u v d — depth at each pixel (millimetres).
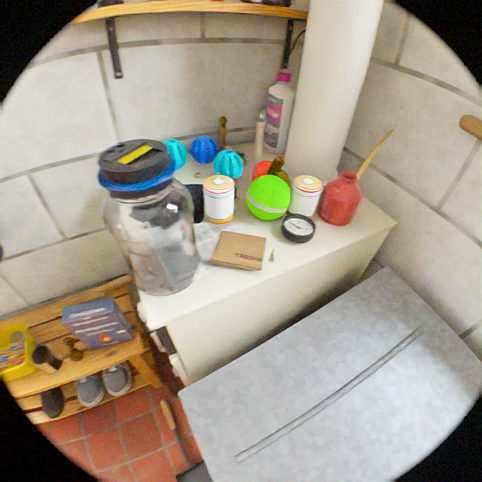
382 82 497
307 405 396
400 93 471
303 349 456
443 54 360
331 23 349
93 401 808
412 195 525
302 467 338
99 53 426
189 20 461
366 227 489
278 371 437
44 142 480
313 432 369
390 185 568
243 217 487
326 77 407
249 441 371
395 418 361
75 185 577
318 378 421
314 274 480
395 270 625
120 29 415
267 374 436
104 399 853
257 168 518
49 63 388
